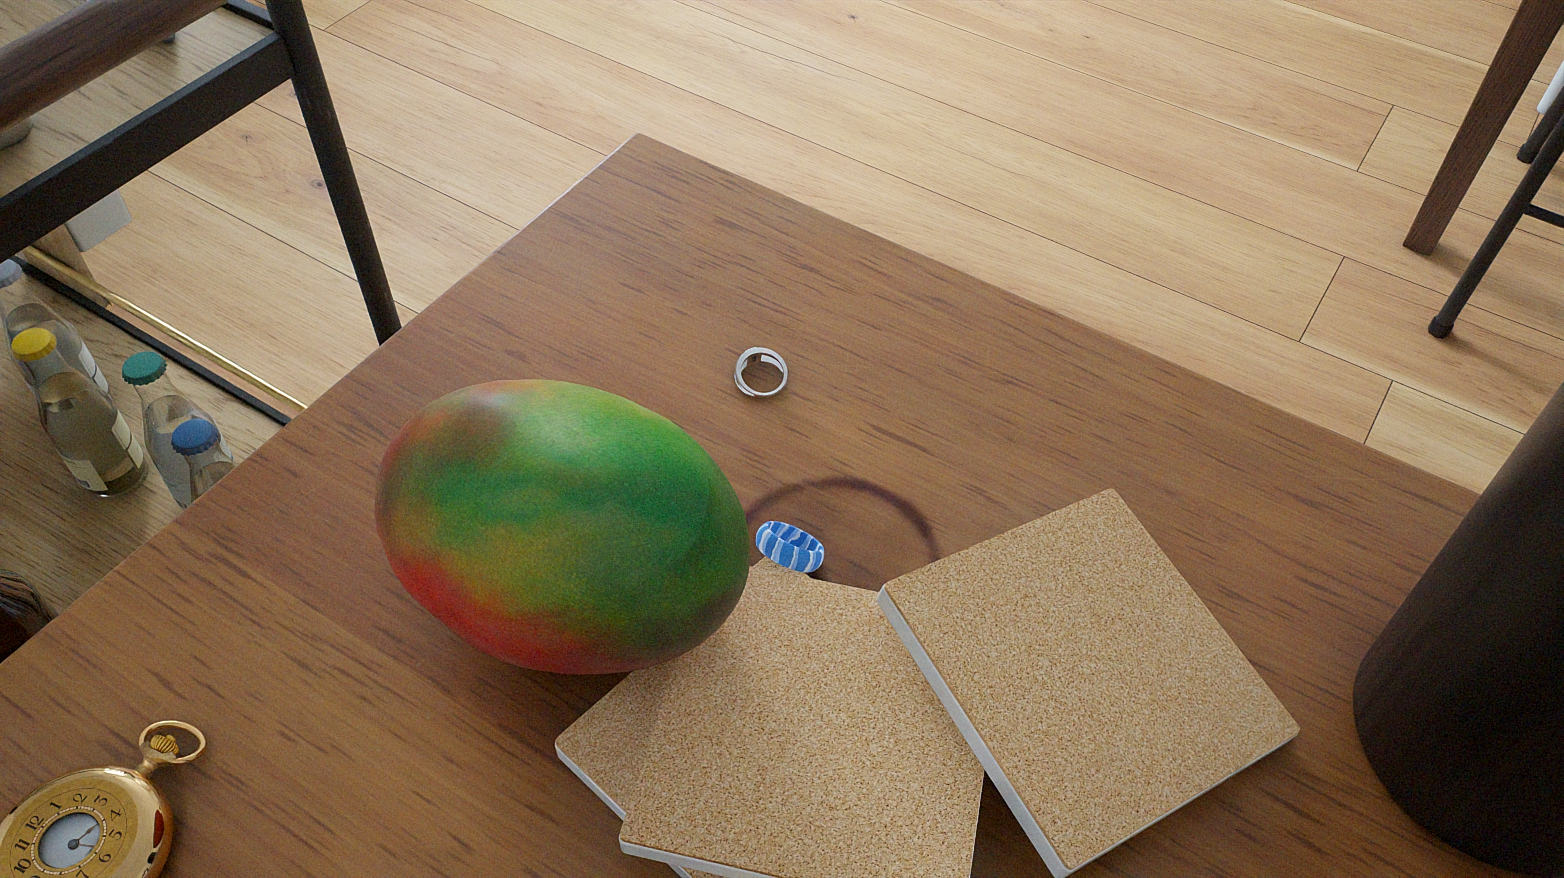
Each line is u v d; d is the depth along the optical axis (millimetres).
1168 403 498
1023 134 1917
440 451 356
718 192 575
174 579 436
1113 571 418
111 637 421
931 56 2044
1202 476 475
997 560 410
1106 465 477
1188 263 1738
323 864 374
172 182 1803
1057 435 486
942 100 1968
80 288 1231
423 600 372
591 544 335
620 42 2051
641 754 387
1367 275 1730
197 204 1774
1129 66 2038
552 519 337
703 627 360
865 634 404
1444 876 378
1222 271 1729
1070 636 399
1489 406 1579
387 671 415
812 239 556
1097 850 357
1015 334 521
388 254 1716
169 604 430
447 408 366
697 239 554
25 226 626
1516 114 1976
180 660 416
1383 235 1784
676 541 337
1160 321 1664
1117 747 379
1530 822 356
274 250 1716
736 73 2003
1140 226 1786
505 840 379
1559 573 307
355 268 850
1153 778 375
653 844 358
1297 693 417
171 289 1664
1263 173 1868
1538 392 1597
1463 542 350
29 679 410
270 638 422
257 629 424
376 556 444
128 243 1719
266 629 424
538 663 373
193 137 688
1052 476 473
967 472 474
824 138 1900
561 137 1888
